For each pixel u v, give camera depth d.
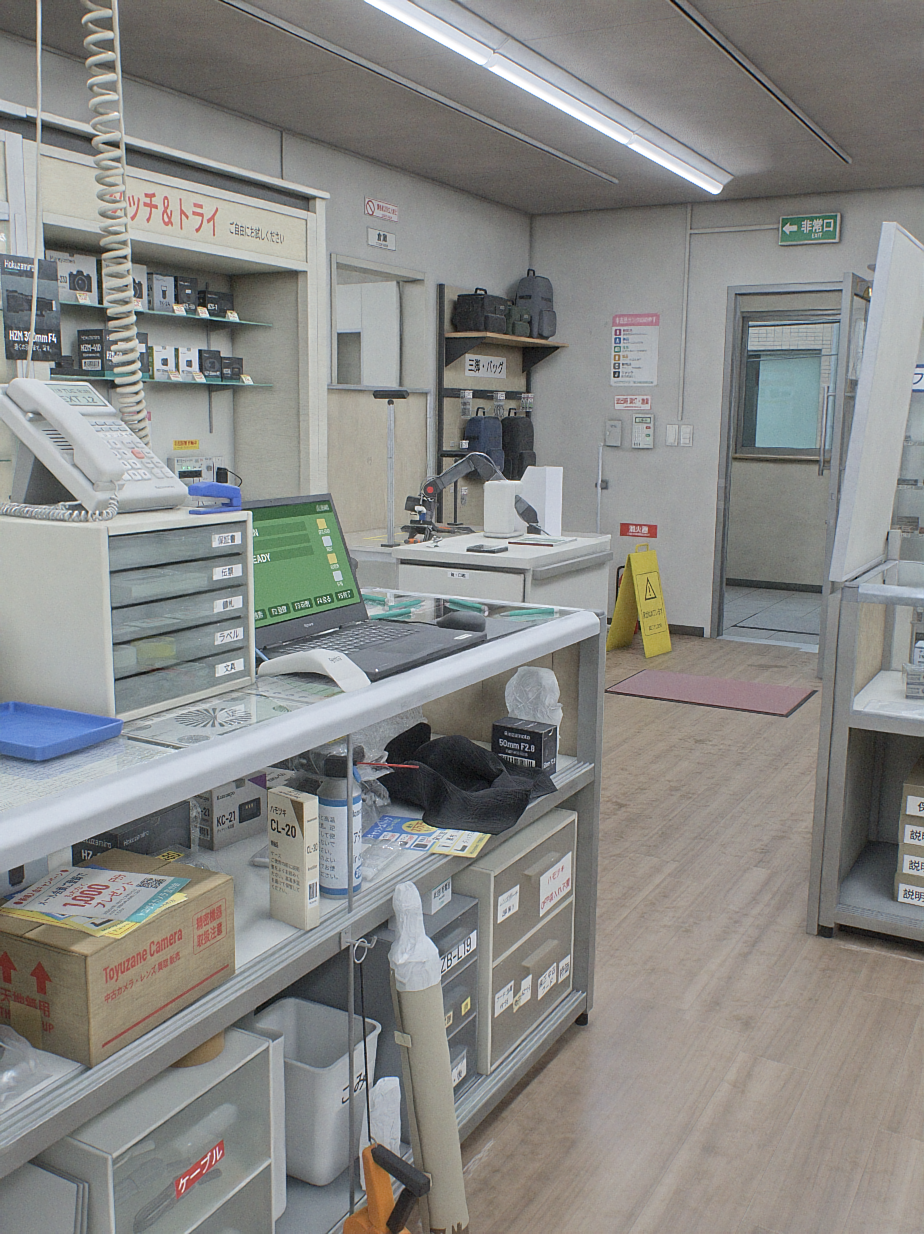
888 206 6.190
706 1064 2.404
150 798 1.283
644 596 6.450
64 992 1.287
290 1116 1.870
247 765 1.425
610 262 6.979
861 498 2.881
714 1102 2.271
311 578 2.048
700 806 3.990
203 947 1.439
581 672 2.414
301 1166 1.883
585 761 2.440
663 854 3.550
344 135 5.168
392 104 4.635
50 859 1.876
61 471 1.566
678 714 5.213
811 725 5.058
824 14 3.532
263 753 1.450
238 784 1.954
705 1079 2.349
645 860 3.500
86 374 3.980
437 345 6.340
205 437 4.783
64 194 3.527
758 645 6.808
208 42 3.882
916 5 3.444
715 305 6.712
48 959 1.290
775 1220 1.940
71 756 1.382
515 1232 1.903
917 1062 2.422
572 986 2.536
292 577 2.003
